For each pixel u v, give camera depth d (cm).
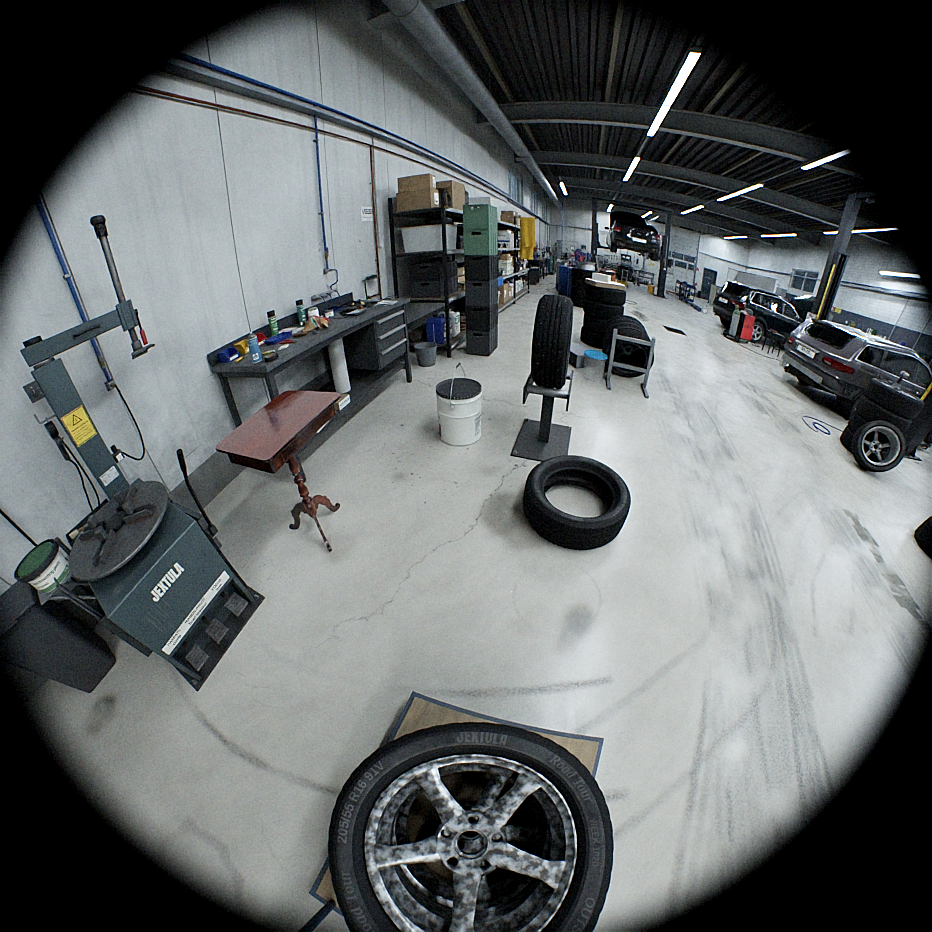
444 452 245.1
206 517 138.0
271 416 144.5
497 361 389.4
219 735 85.7
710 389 347.6
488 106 308.6
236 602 122.7
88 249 79.7
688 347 501.3
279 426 136.1
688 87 239.3
